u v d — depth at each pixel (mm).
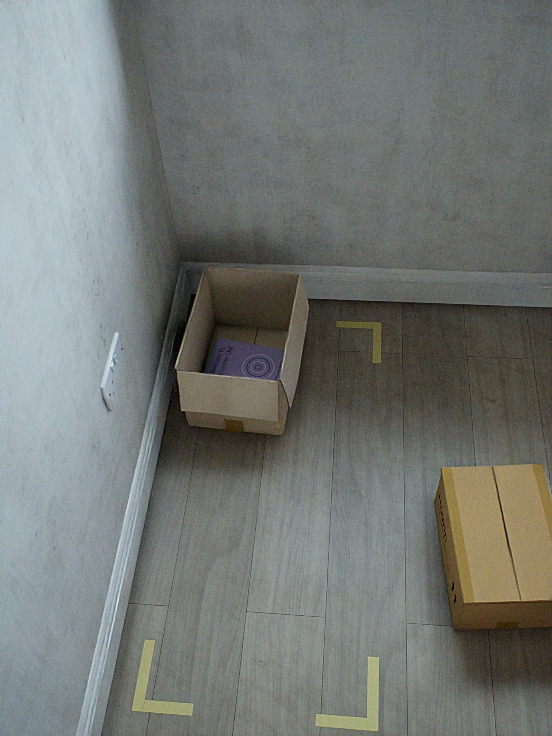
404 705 1654
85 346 1483
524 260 2188
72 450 1436
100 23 1487
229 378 1897
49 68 1249
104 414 1620
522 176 1963
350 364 2208
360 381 2171
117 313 1681
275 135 1930
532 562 1658
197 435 2085
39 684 1323
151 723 1653
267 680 1696
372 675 1693
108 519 1682
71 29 1338
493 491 1763
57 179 1304
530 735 1609
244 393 1921
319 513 1932
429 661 1707
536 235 2112
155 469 2027
